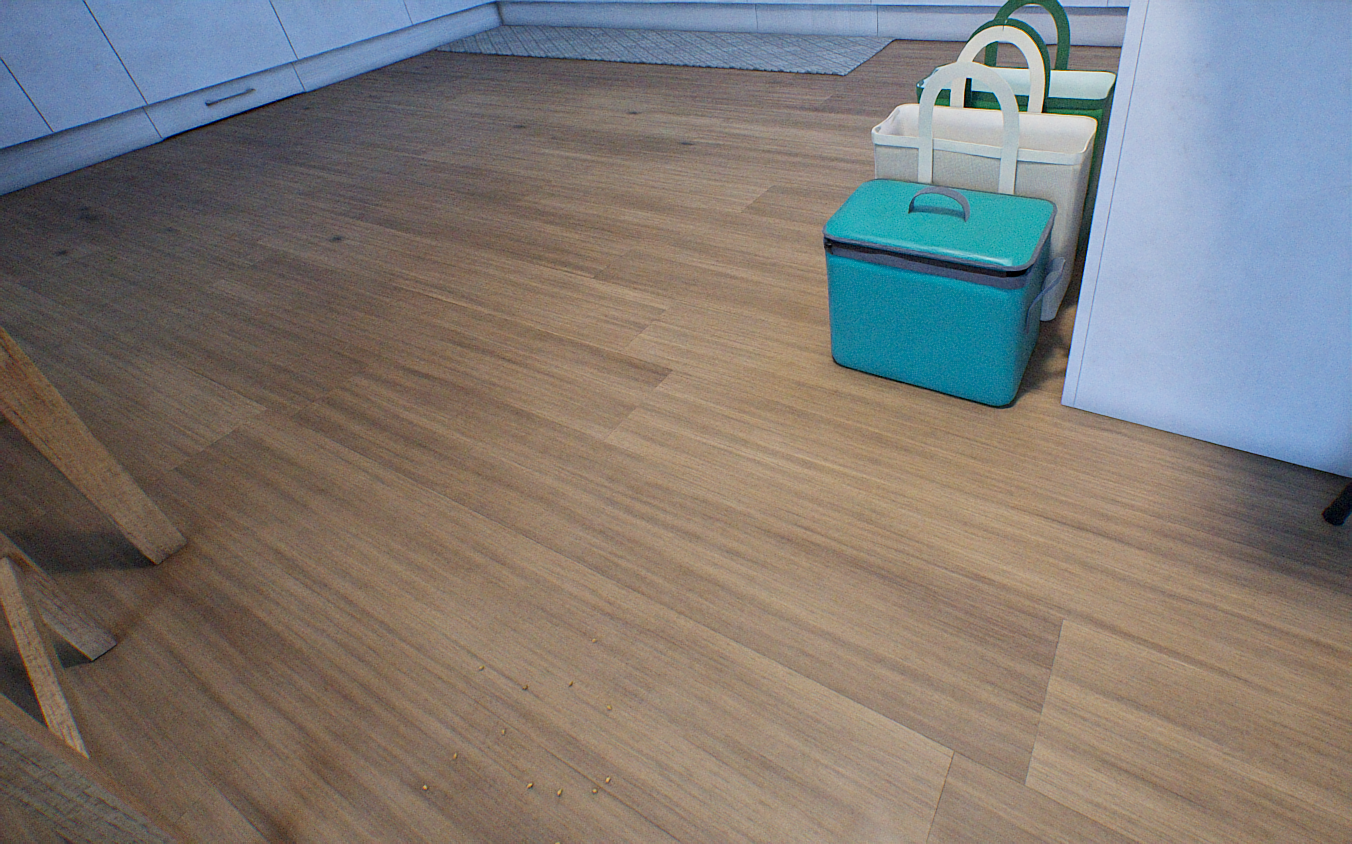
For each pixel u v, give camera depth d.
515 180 2.084
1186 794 0.658
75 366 1.472
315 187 2.201
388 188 2.132
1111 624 0.799
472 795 0.718
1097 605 0.819
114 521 0.951
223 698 0.831
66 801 0.530
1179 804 0.652
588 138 2.325
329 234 1.897
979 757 0.701
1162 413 1.015
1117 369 1.012
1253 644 0.765
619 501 1.022
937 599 0.846
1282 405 0.921
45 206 2.302
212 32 2.814
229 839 0.707
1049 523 0.918
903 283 1.056
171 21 2.695
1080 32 2.614
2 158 2.422
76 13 2.463
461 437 1.170
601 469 1.078
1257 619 0.787
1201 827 0.636
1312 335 0.856
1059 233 1.158
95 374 1.439
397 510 1.050
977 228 1.039
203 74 2.815
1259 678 0.736
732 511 0.986
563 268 1.613
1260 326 0.880
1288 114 0.747
